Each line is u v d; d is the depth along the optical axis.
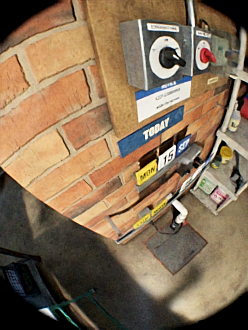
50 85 0.159
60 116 0.202
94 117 0.246
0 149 0.154
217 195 1.218
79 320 0.622
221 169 1.065
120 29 0.138
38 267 1.052
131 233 0.481
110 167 0.367
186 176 0.974
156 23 0.118
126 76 0.211
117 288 0.939
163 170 0.448
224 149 1.056
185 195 1.486
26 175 0.217
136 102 0.262
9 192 1.794
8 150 0.167
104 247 1.240
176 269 1.003
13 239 1.264
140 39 0.131
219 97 0.544
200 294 0.748
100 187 0.394
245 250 0.902
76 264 1.120
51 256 1.167
